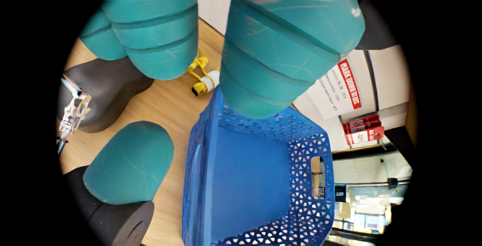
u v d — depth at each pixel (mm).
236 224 153
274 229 161
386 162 284
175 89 164
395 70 107
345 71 163
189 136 160
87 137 80
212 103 71
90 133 83
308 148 243
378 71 129
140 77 108
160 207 110
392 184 247
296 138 252
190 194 88
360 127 208
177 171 137
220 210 147
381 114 181
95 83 74
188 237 74
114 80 88
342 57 150
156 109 141
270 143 249
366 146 287
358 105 199
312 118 303
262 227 170
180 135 152
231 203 160
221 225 140
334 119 270
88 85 69
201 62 164
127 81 97
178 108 160
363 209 1518
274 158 245
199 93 166
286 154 276
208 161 55
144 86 126
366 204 1475
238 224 154
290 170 265
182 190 133
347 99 204
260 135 227
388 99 150
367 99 180
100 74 78
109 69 85
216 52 238
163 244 94
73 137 68
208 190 51
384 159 278
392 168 292
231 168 178
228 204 157
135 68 104
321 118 288
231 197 163
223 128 190
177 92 165
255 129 193
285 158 269
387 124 190
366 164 354
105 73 82
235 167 183
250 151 210
